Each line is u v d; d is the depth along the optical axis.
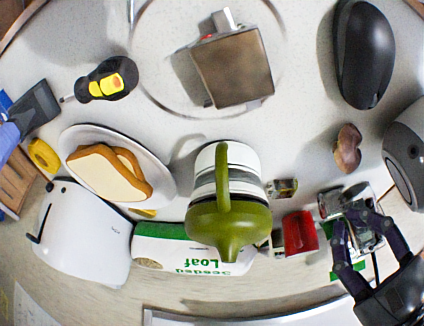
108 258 0.263
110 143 0.177
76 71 0.113
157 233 0.352
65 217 0.199
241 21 0.095
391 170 0.142
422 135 0.075
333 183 0.250
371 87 0.087
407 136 0.094
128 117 0.160
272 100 0.144
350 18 0.063
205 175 0.154
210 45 0.085
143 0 0.078
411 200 0.094
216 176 0.115
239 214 0.117
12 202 0.431
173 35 0.103
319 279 0.356
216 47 0.086
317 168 0.218
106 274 0.241
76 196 0.232
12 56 0.068
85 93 0.103
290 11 0.084
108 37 0.096
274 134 0.174
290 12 0.085
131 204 0.282
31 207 0.517
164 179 0.220
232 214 0.117
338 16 0.071
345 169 0.148
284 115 0.156
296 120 0.159
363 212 0.166
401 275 0.066
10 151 0.084
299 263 0.407
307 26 0.090
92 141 0.175
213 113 0.158
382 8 0.053
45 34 0.073
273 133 0.173
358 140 0.143
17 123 0.091
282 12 0.086
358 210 0.177
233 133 0.175
